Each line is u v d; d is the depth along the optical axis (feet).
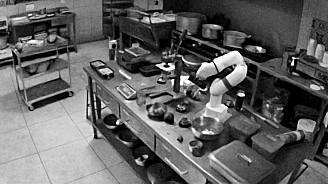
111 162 8.770
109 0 20.736
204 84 5.945
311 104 10.343
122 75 8.182
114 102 7.167
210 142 5.382
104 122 9.284
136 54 8.503
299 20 10.019
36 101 11.225
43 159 8.531
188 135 5.580
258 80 10.257
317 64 8.763
